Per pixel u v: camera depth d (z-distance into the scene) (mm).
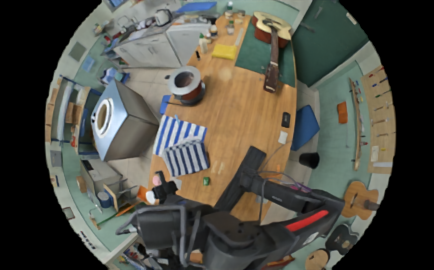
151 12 603
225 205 478
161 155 531
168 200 165
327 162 929
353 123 569
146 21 693
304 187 1065
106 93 694
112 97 681
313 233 61
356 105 459
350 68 468
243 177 368
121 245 343
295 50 934
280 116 547
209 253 58
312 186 1052
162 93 1488
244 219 487
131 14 483
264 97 560
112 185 1030
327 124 1079
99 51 710
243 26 639
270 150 529
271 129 542
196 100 517
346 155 623
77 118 597
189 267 123
